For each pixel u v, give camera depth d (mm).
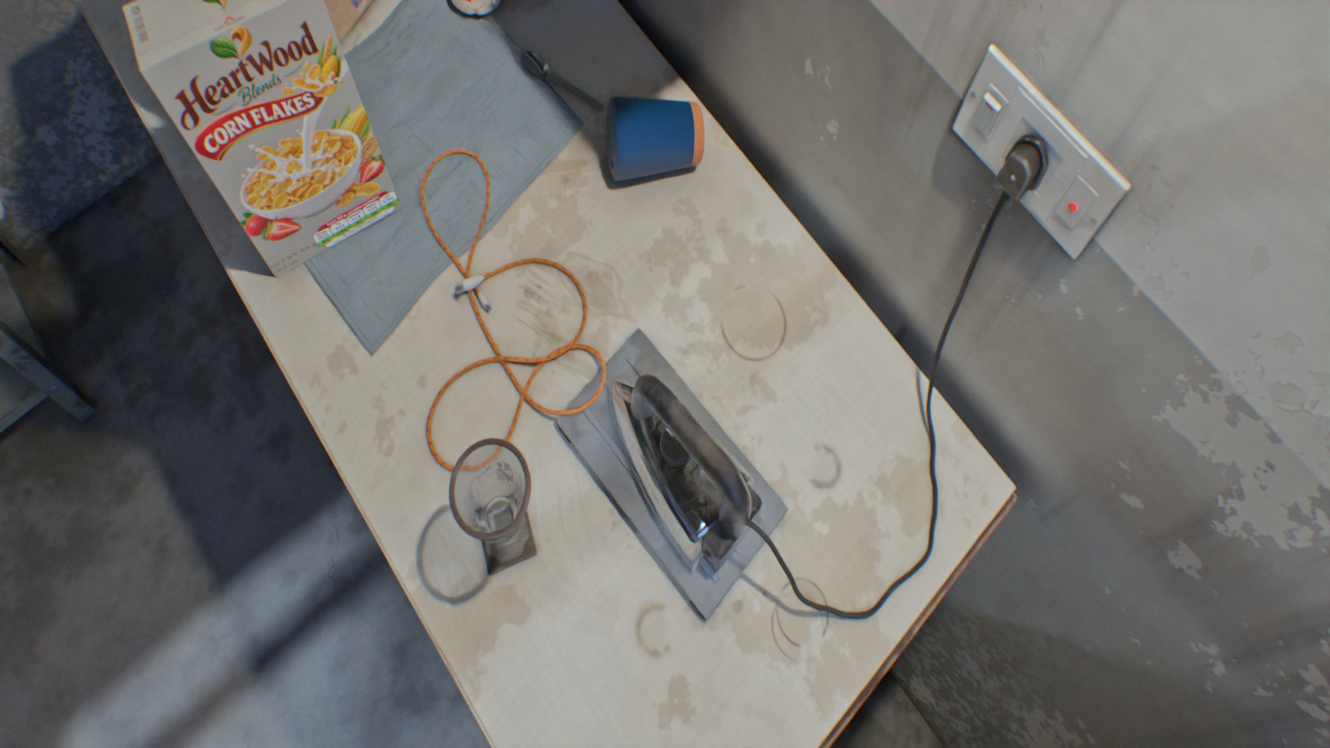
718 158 1164
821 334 1076
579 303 1074
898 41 864
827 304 1092
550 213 1119
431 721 1645
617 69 1210
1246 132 620
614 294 1081
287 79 869
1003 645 1282
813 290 1098
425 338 1047
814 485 1004
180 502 1771
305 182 981
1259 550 795
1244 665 883
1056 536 1043
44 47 1726
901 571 974
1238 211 654
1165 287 741
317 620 1701
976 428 1073
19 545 1724
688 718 906
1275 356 687
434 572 947
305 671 1666
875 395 1050
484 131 1159
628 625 937
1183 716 1007
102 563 1720
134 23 793
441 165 1136
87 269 1950
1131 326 793
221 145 882
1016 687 1312
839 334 1077
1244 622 854
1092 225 763
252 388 1868
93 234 1982
